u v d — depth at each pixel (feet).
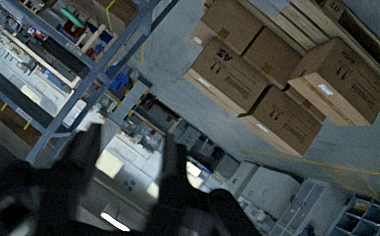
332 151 10.157
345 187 13.008
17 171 0.381
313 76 4.311
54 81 13.334
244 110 5.402
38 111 5.139
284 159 16.273
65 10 9.564
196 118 23.784
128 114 22.550
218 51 5.337
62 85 13.375
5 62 28.484
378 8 3.785
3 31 12.305
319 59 4.355
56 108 14.322
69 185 0.383
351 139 8.234
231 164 30.767
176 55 12.335
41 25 4.379
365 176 10.012
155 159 31.013
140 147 30.784
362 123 4.482
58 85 13.357
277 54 5.371
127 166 30.478
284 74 5.375
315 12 4.174
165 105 29.273
